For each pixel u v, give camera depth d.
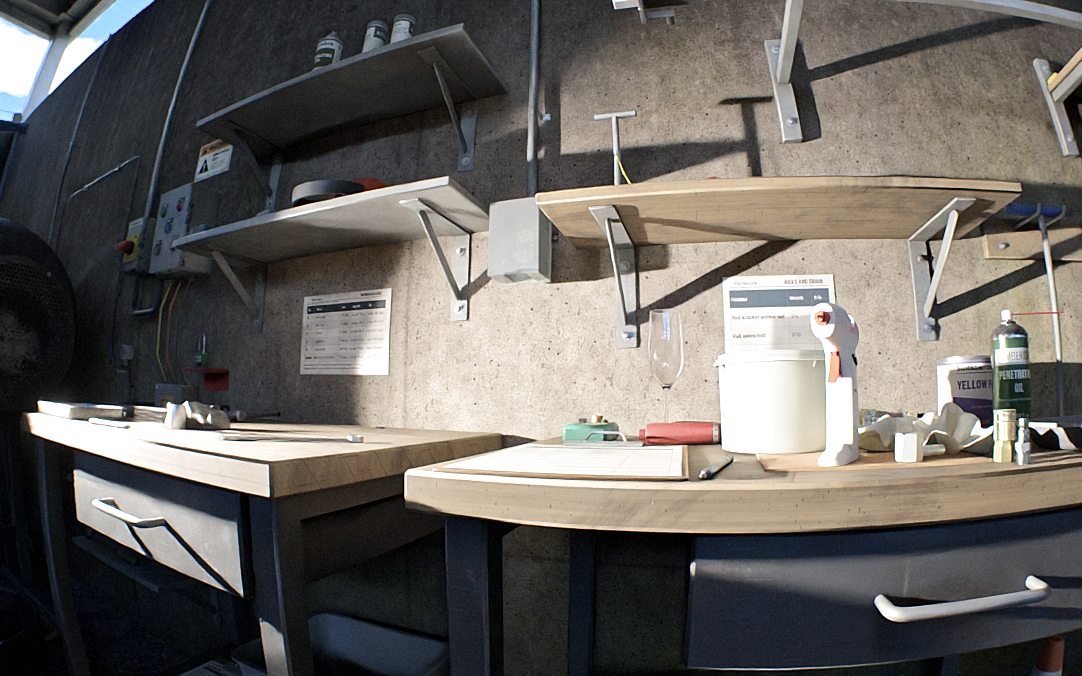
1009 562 0.316
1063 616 0.286
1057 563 0.297
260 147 1.312
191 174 1.498
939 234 0.811
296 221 1.002
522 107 1.129
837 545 0.369
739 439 0.584
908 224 0.782
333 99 1.115
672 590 0.936
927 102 0.859
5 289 1.160
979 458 0.376
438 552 1.085
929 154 0.855
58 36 2.824
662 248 1.007
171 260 1.288
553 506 0.422
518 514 0.430
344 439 0.713
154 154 1.613
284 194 1.327
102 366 1.590
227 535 0.500
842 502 0.355
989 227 0.790
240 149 1.306
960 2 0.594
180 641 1.347
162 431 0.666
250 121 1.161
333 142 1.291
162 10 1.840
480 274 1.116
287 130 1.237
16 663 0.526
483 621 0.458
